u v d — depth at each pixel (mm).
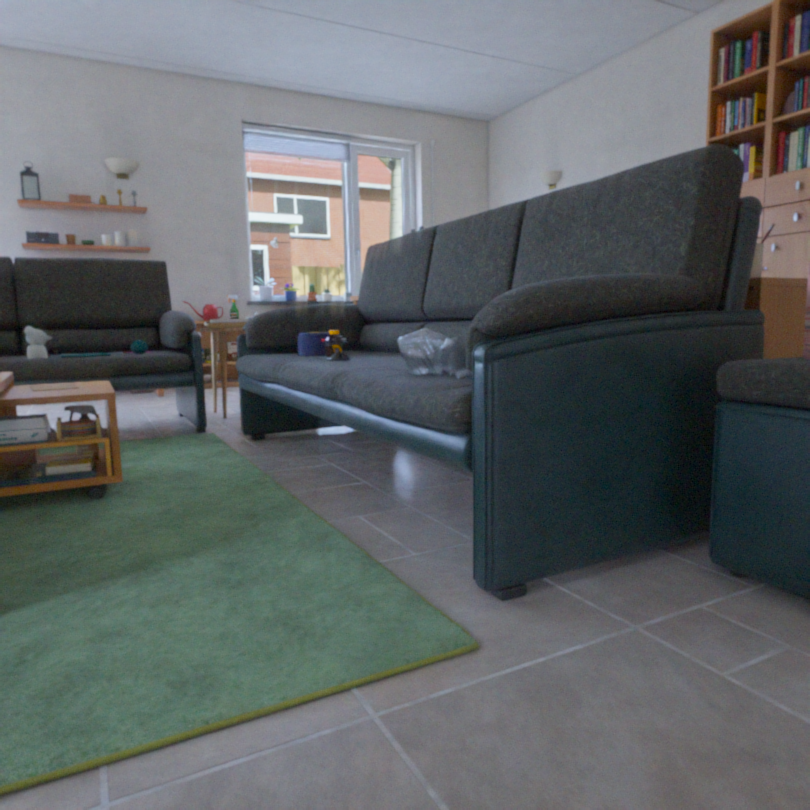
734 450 1215
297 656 976
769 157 3584
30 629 1082
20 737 798
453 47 4840
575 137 5515
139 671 943
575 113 5491
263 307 5750
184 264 5393
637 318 1254
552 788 706
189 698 872
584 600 1178
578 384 1190
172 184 5276
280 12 4232
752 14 3607
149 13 4209
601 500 1254
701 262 1394
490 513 1136
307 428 3002
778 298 1572
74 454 2003
